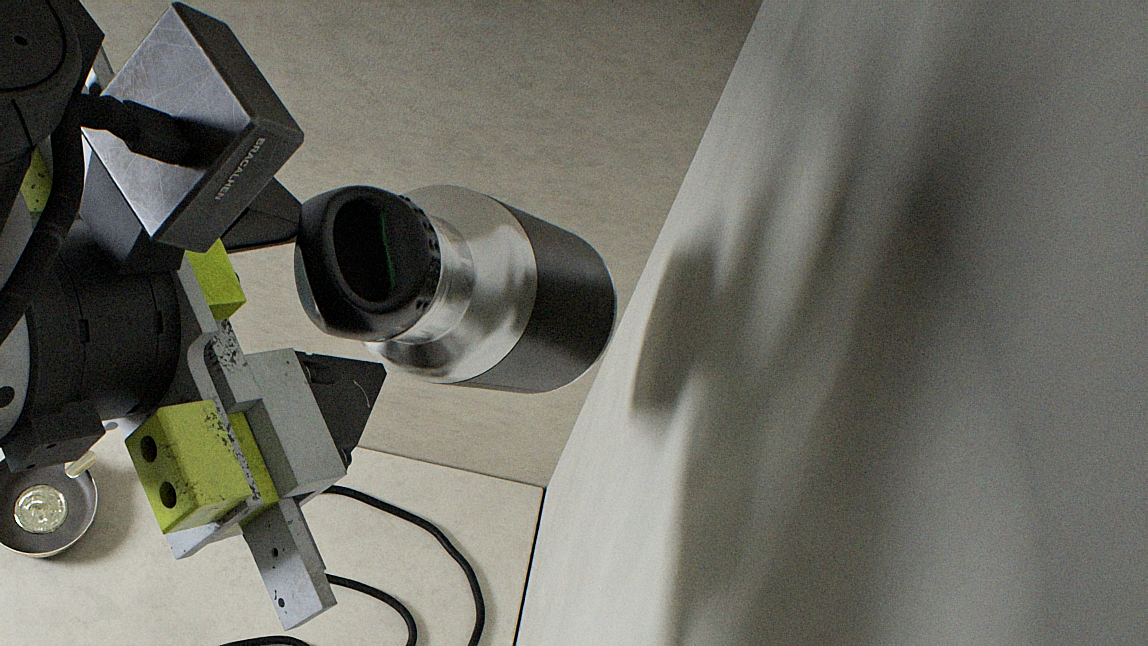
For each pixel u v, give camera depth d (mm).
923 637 247
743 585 379
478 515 954
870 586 280
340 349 865
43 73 299
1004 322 244
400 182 709
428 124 666
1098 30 232
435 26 609
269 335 870
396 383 886
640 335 683
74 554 944
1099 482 197
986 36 286
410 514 949
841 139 384
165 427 395
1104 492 195
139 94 366
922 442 270
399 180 707
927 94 317
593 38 595
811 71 441
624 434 660
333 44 633
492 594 936
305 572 425
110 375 400
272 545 434
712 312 513
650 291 684
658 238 699
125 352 400
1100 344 206
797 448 357
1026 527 217
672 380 564
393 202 464
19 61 297
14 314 327
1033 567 211
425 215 475
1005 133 264
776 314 413
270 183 479
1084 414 206
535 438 907
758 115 512
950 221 283
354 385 468
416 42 620
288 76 659
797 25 479
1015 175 254
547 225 569
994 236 257
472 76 631
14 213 348
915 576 258
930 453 264
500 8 592
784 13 507
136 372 406
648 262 715
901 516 272
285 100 674
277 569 434
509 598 935
